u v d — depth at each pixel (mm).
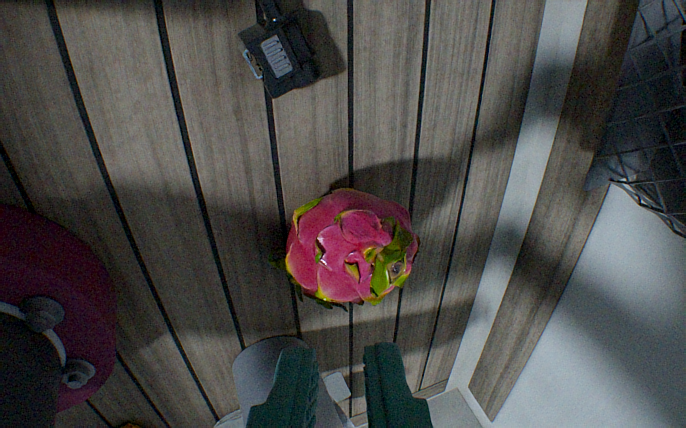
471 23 263
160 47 204
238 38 217
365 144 288
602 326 326
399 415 91
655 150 245
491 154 341
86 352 239
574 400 373
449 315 466
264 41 200
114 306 263
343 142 281
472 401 584
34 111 195
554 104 331
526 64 300
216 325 336
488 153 339
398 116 285
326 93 256
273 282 331
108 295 253
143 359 328
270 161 269
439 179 334
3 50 173
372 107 274
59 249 220
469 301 465
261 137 257
